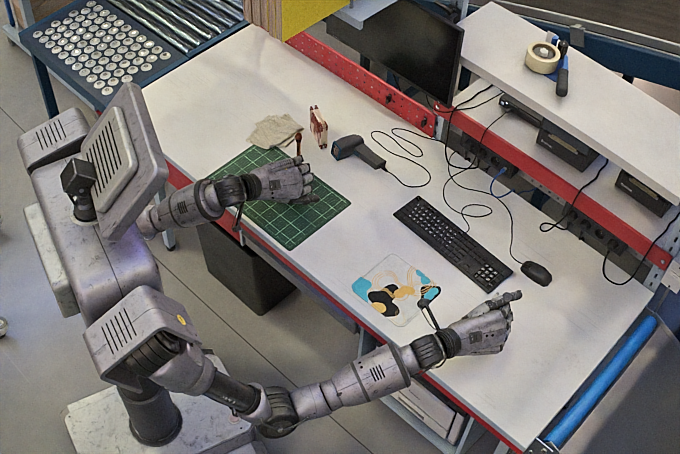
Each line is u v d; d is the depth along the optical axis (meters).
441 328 2.354
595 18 2.900
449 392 2.453
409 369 2.271
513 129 2.794
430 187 2.889
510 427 2.340
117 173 1.828
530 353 2.491
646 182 2.200
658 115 2.335
